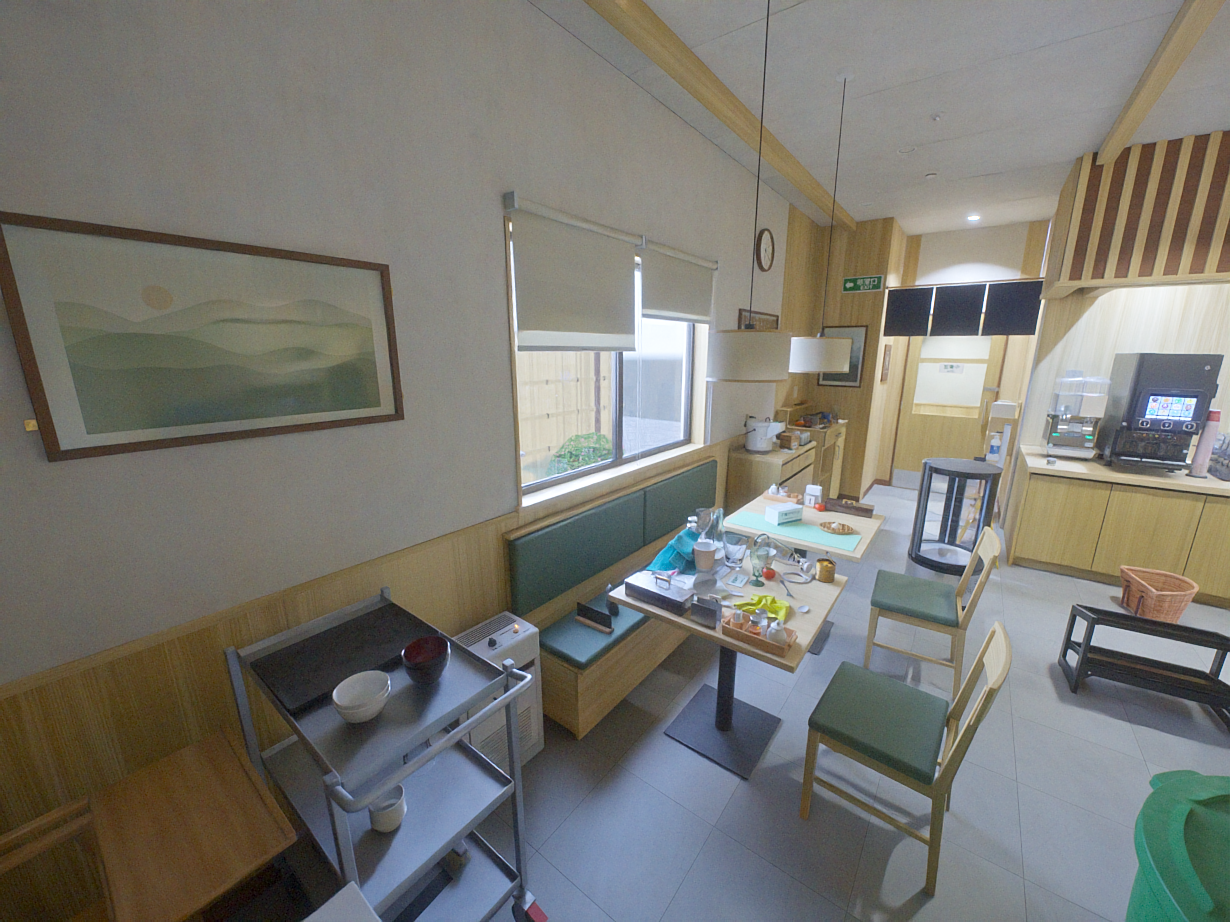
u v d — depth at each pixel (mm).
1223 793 867
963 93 2392
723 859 1574
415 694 1141
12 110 892
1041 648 2699
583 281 2214
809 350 2415
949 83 2304
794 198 4094
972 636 2818
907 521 4743
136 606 1142
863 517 2777
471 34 1618
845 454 5296
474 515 1926
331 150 1336
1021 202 4125
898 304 4758
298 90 1253
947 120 2678
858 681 1798
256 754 1321
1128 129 2552
